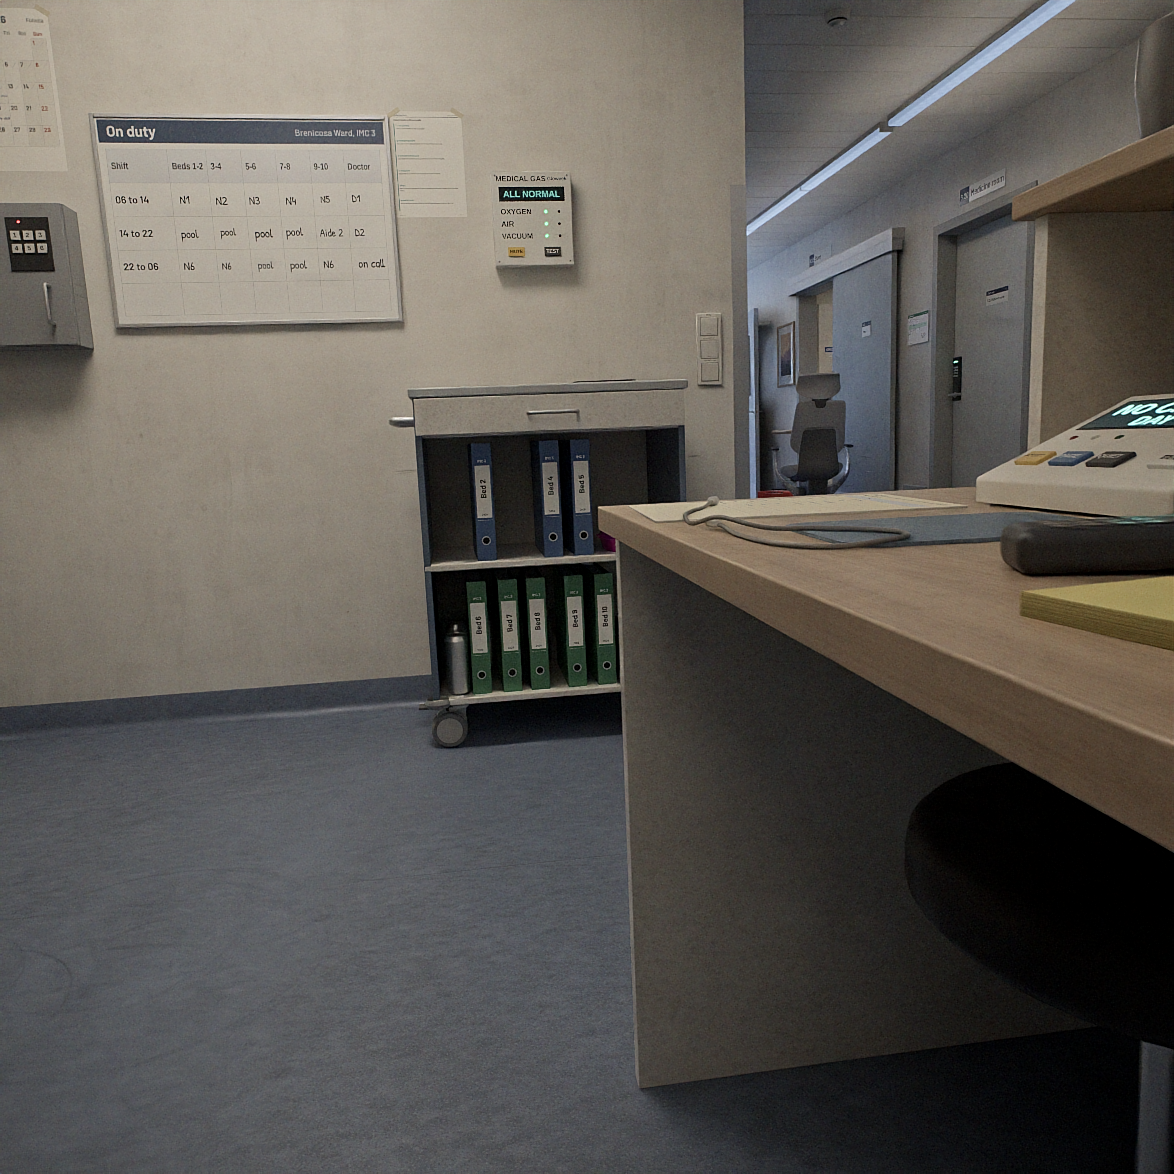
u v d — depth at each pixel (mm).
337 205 2744
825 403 7220
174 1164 1106
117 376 2738
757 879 1177
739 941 1186
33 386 2710
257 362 2788
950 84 4750
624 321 2925
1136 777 237
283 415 2821
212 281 2726
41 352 2700
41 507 2762
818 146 5864
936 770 1190
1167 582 382
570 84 2798
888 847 1197
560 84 2794
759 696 1140
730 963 1189
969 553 565
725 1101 1168
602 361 2934
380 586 2939
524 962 1497
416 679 2997
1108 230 1115
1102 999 488
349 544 2906
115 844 2029
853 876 1196
